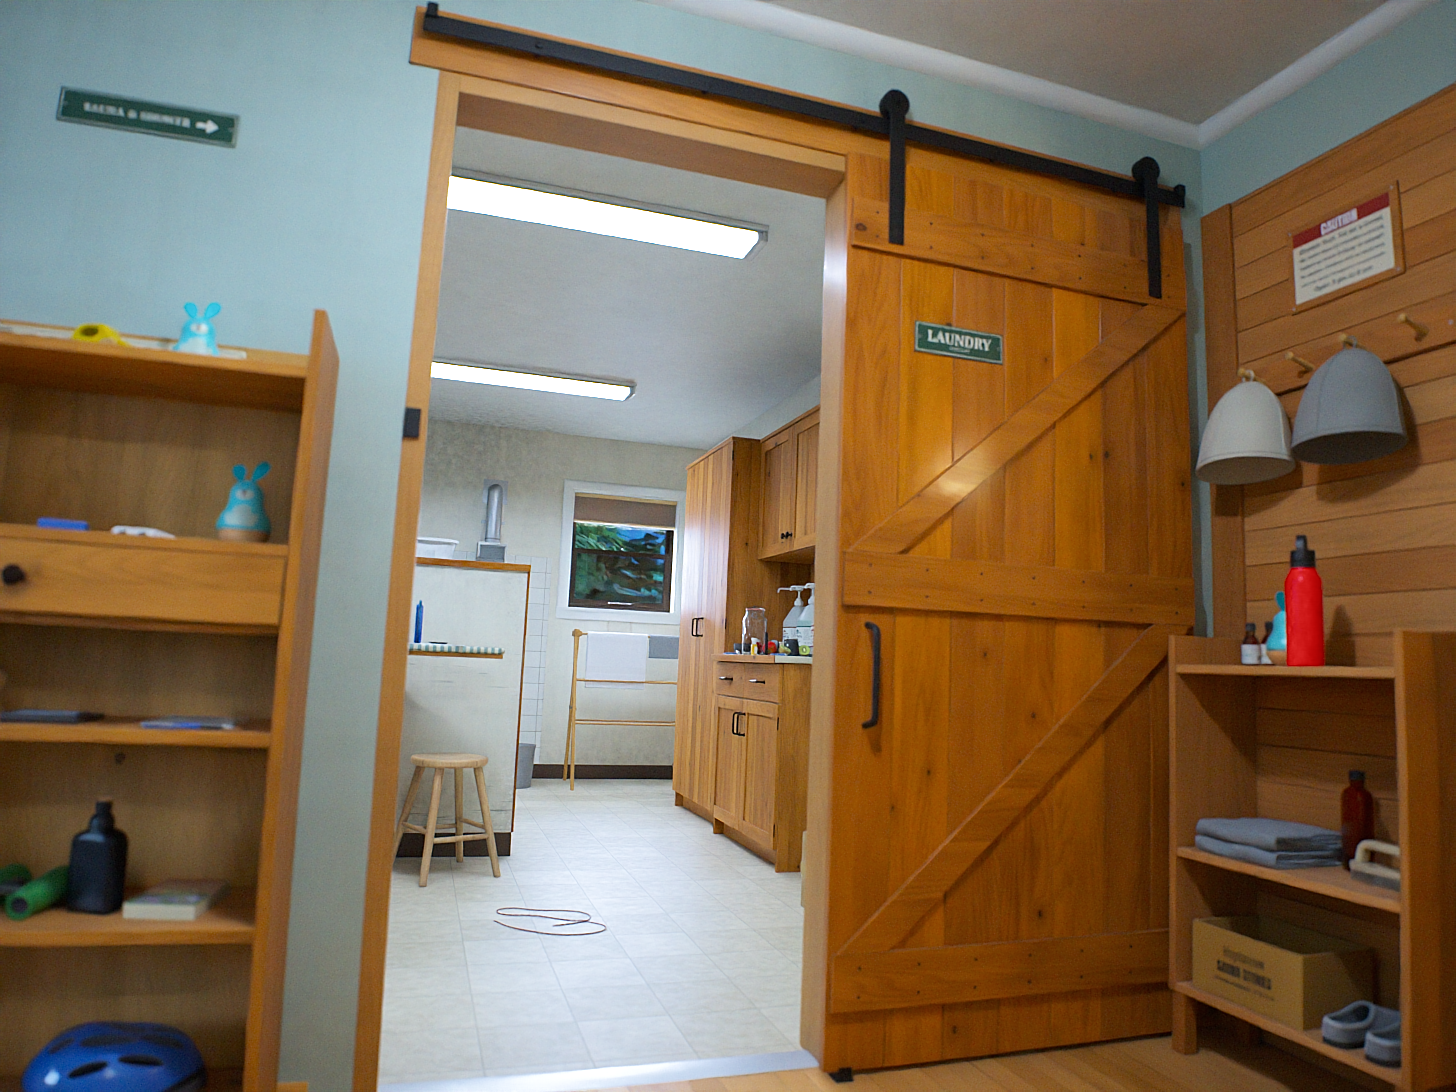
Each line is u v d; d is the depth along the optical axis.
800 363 5.038
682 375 5.341
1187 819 2.219
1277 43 2.223
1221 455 2.252
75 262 1.716
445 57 1.972
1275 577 2.300
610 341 4.810
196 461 1.737
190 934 1.406
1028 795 2.162
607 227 3.382
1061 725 2.211
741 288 4.054
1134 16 2.166
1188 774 2.234
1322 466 2.197
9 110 1.705
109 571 1.424
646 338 4.744
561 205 3.232
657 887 3.581
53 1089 1.368
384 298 1.889
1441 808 1.702
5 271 1.677
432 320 1.914
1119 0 2.116
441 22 1.945
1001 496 2.242
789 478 4.644
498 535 6.559
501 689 4.077
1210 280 2.556
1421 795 1.689
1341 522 2.137
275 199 1.842
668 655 6.525
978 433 2.241
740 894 3.527
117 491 1.689
